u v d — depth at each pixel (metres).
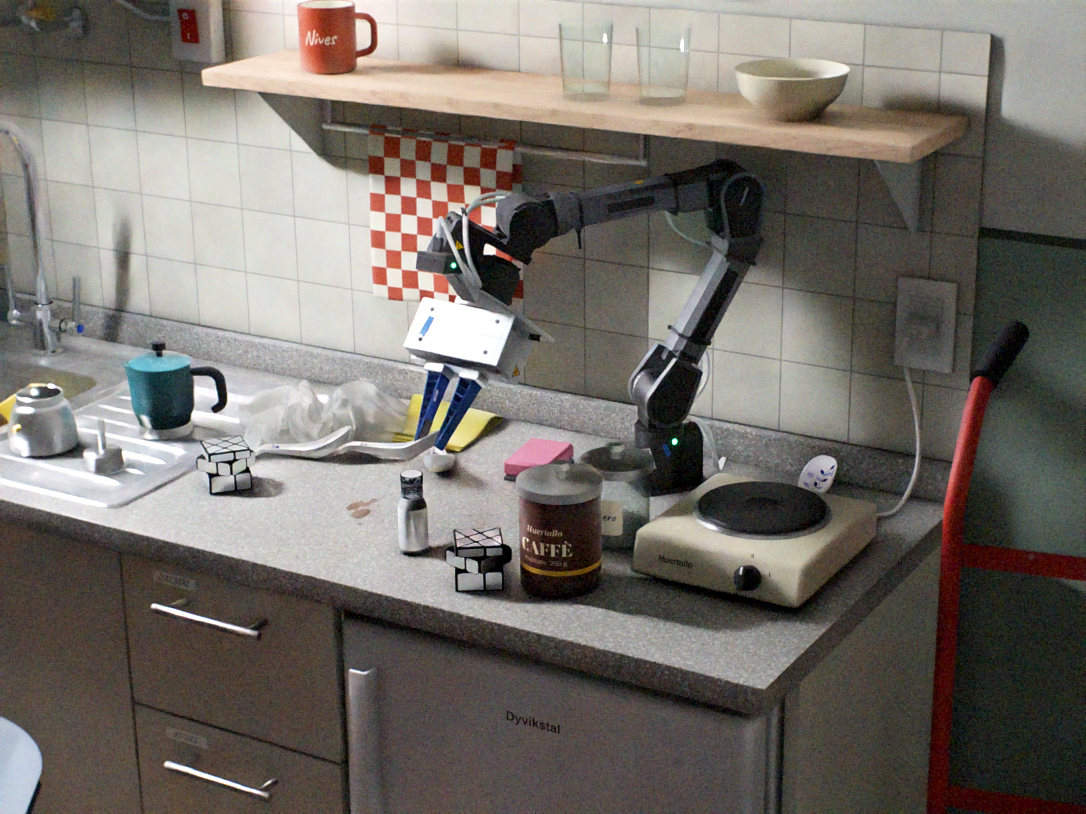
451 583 2.427
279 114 2.904
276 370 3.160
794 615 2.336
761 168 2.658
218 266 3.183
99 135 3.227
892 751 2.578
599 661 2.268
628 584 2.420
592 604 2.369
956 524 2.371
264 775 2.626
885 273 2.613
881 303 2.629
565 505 2.343
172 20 3.042
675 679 2.223
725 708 2.252
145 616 2.650
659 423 2.646
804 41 2.575
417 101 2.669
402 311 3.026
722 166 2.608
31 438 2.831
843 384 2.691
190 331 3.227
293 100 2.927
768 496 2.491
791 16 2.580
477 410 2.937
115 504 2.660
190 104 3.114
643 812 2.327
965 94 2.489
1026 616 2.664
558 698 2.340
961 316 2.578
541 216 2.516
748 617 2.332
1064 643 2.648
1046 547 2.620
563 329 2.890
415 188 2.844
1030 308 2.535
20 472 2.792
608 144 2.763
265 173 3.080
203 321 3.233
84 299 3.352
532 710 2.365
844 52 2.552
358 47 2.924
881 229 2.598
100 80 3.192
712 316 2.635
